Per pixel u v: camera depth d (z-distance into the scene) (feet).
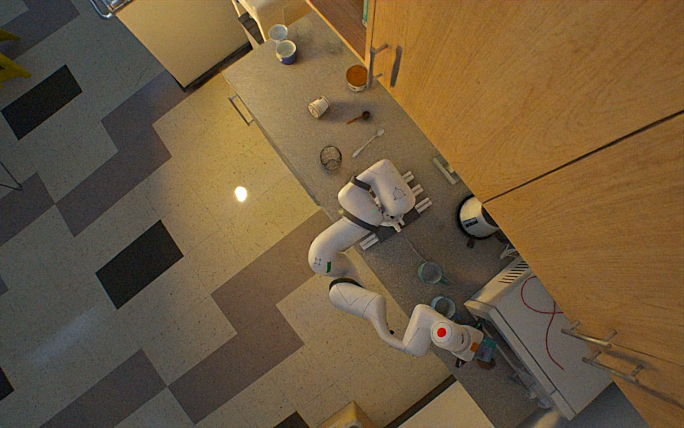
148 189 7.678
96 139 7.847
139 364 7.175
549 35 1.253
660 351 1.884
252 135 7.822
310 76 4.825
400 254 4.507
